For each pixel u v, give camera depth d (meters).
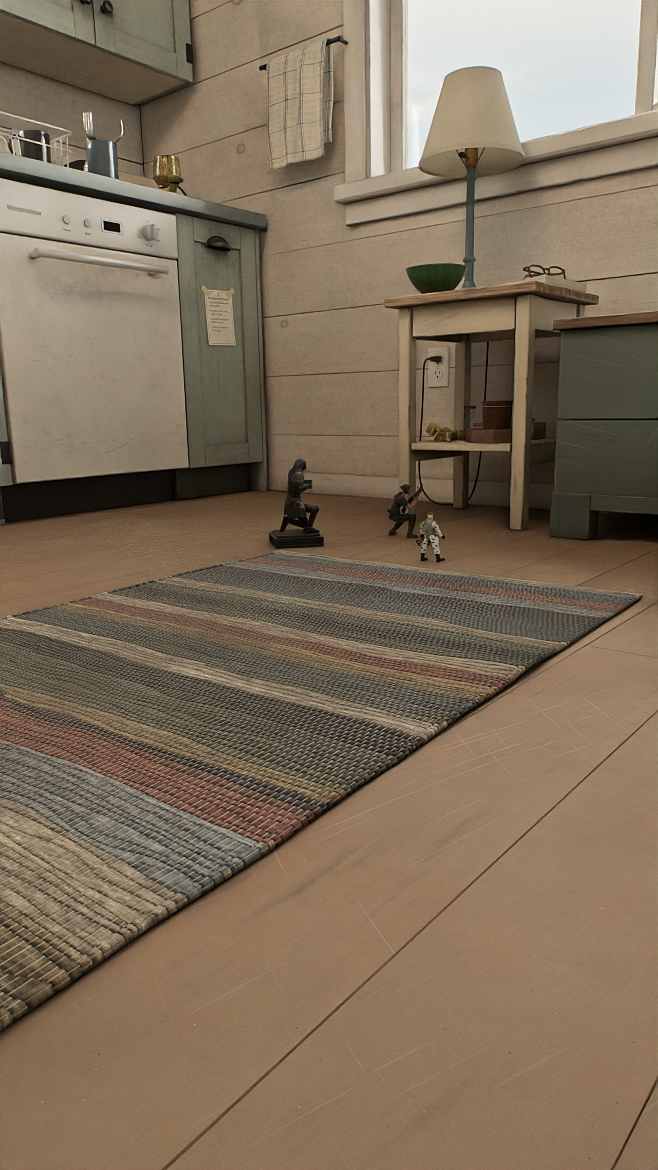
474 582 1.328
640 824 0.575
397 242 2.387
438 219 2.289
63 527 2.089
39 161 2.029
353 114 2.382
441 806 0.606
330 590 1.292
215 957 0.444
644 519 2.013
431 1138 0.333
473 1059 0.372
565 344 1.695
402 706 0.792
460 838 0.561
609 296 2.031
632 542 1.703
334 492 2.703
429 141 1.957
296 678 0.879
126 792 0.625
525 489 1.865
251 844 0.548
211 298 2.572
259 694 0.833
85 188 2.147
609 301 2.034
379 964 0.436
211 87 2.729
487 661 0.909
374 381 2.529
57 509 2.321
